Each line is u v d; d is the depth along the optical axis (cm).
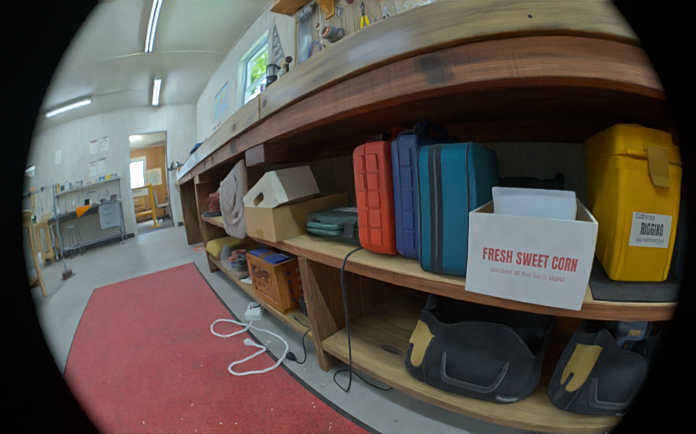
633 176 16.9
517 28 18.9
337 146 140.2
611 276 22.0
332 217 67.9
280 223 72.3
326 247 63.6
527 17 17.1
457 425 43.4
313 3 130.2
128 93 238.2
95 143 242.2
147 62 189.8
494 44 22.9
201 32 187.4
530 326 47.3
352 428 48.0
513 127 74.8
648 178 14.3
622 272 19.9
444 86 30.0
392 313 84.1
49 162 140.3
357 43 36.7
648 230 15.2
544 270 24.6
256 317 106.6
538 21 16.3
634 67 8.0
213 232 170.4
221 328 96.6
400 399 58.1
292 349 86.2
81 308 75.7
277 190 69.6
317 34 135.7
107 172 277.3
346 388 65.1
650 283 14.3
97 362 42.4
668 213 10.9
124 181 312.2
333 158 150.4
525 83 23.6
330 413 53.9
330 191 157.2
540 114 59.4
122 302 102.4
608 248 24.6
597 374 19.2
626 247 19.1
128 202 323.4
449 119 83.0
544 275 24.6
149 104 323.7
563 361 31.5
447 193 35.9
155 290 129.1
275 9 128.8
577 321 45.3
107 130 260.9
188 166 162.6
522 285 27.2
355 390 63.9
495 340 38.6
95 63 109.1
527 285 26.6
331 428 48.1
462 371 39.3
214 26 186.3
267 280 93.9
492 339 39.1
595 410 15.5
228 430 41.8
